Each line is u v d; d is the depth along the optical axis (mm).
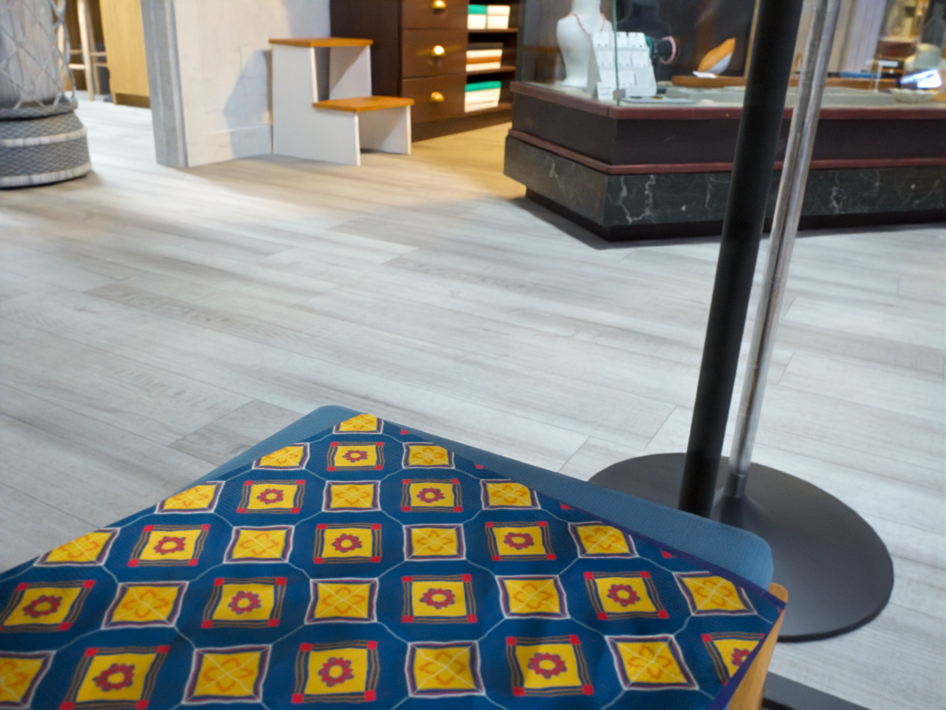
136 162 3068
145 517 327
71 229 2182
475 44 3996
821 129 2320
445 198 2718
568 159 2331
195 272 1890
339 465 370
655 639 275
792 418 1326
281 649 264
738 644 276
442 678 255
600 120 2172
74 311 1630
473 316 1699
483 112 4174
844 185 2397
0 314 1599
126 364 1410
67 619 272
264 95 3299
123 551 307
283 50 3179
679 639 276
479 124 4269
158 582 291
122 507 1020
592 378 1438
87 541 311
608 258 2140
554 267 2045
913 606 909
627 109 2074
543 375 1441
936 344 1662
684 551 325
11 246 2018
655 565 312
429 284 1880
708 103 2221
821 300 1893
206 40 2982
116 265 1913
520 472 375
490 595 292
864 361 1563
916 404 1395
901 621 885
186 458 1134
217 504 337
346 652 264
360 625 276
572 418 1294
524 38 2576
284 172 3008
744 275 656
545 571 306
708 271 2070
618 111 2067
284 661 259
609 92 2242
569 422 1281
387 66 3457
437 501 346
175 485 1071
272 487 351
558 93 2353
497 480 364
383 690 250
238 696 245
